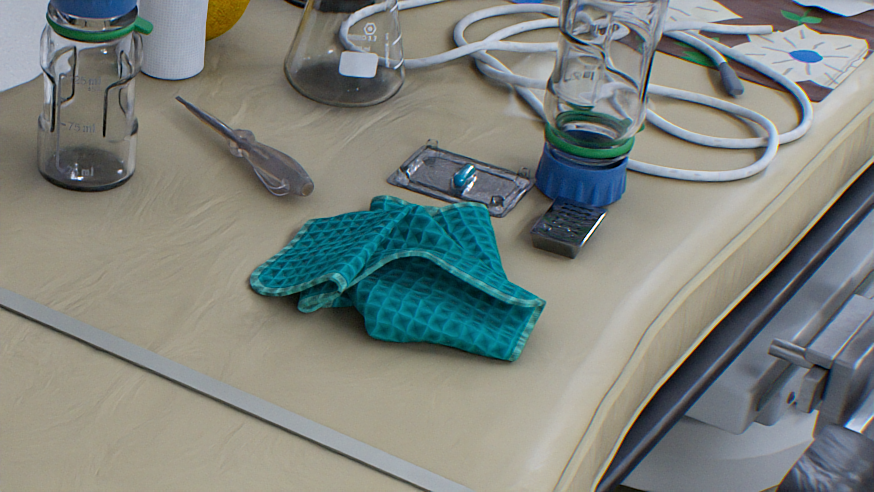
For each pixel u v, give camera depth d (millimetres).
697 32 1663
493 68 1581
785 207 1500
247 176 1459
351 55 1516
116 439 1220
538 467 1223
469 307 1319
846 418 1484
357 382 1277
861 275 1638
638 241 1418
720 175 1481
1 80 3395
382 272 1339
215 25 1581
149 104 1531
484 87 1576
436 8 1674
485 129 1526
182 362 1283
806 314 1581
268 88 1558
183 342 1299
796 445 1729
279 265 1362
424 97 1559
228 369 1280
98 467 1199
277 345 1303
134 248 1380
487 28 1651
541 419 1256
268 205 1431
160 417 1238
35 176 1444
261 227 1407
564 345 1318
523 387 1280
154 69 1556
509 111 1549
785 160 1519
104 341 1291
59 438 1218
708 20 1681
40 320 1305
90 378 1265
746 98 1585
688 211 1452
